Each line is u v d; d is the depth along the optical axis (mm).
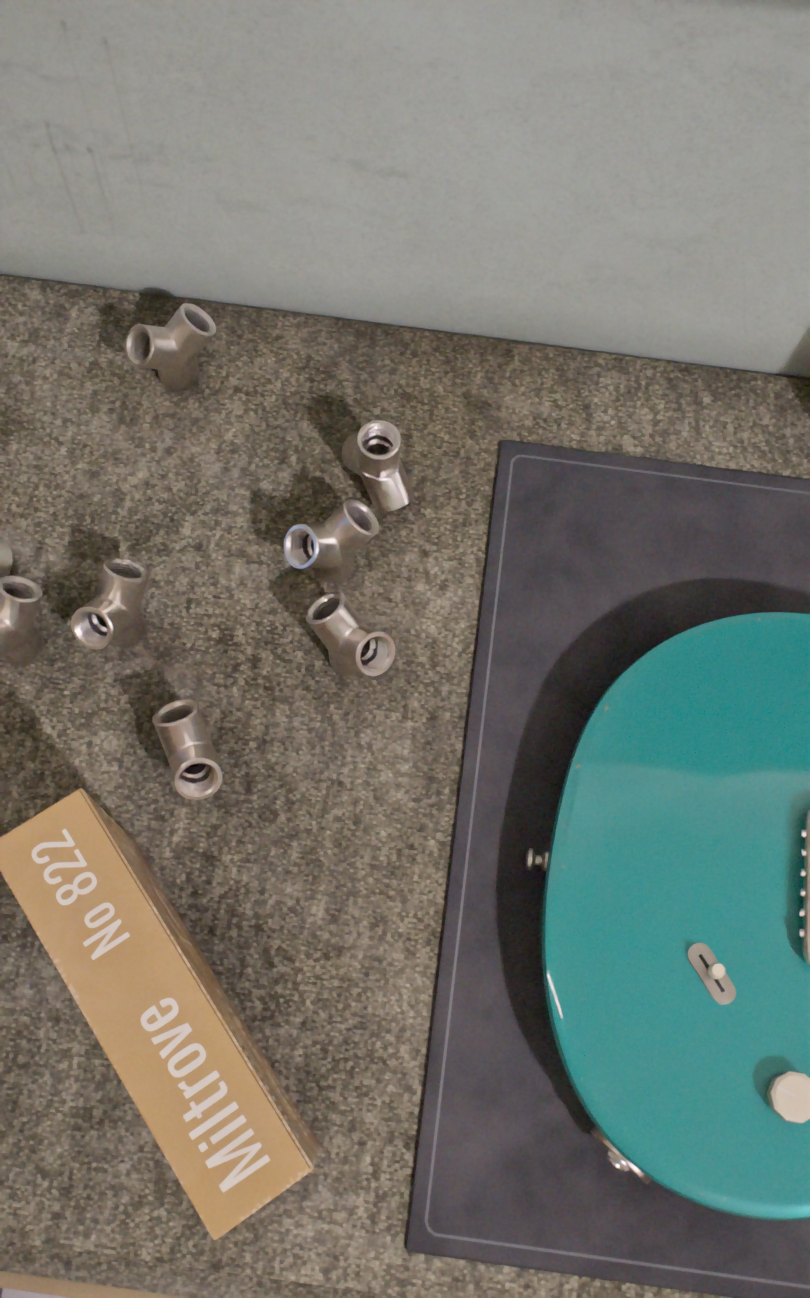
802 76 604
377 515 800
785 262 737
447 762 748
